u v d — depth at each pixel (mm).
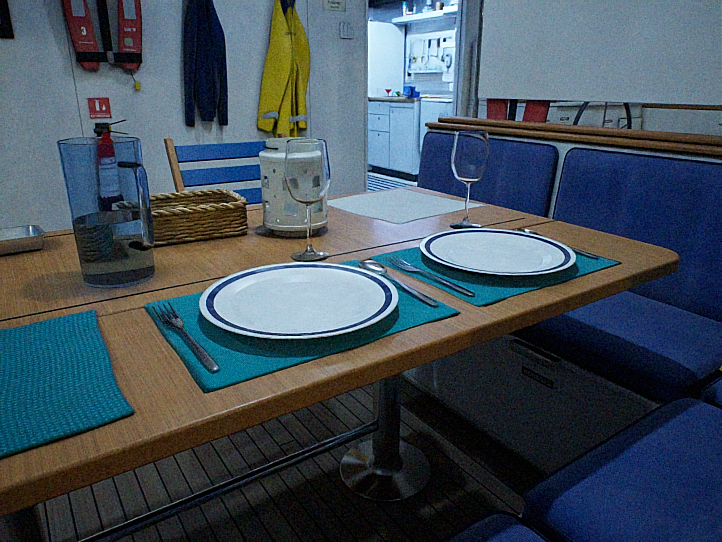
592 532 704
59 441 452
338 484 1439
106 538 1055
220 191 1168
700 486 770
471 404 1613
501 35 2100
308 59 3072
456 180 2123
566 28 1865
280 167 997
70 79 2463
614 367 1180
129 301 738
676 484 776
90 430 467
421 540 1262
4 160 2402
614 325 1293
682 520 711
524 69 2041
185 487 1424
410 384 1925
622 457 840
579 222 1693
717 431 896
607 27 1744
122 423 477
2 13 2248
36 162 2475
